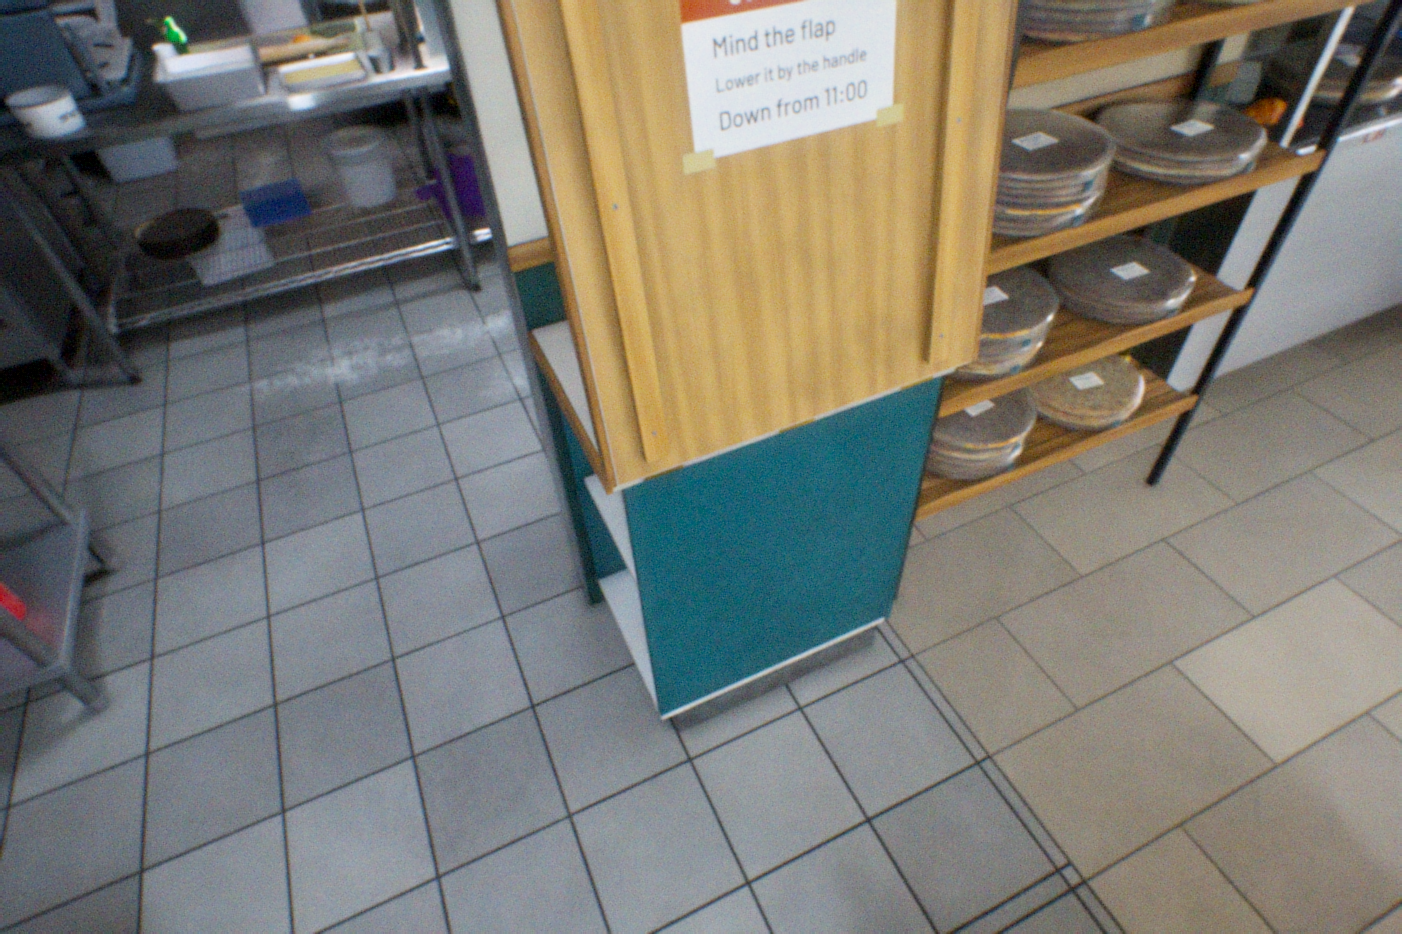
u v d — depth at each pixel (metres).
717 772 1.839
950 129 1.114
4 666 1.876
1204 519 2.314
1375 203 2.280
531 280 1.487
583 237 0.994
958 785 1.792
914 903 1.624
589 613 2.173
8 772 1.918
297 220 3.936
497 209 1.368
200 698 2.039
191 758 1.923
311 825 1.794
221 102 2.581
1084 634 2.056
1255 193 2.001
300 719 1.984
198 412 2.881
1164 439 2.558
